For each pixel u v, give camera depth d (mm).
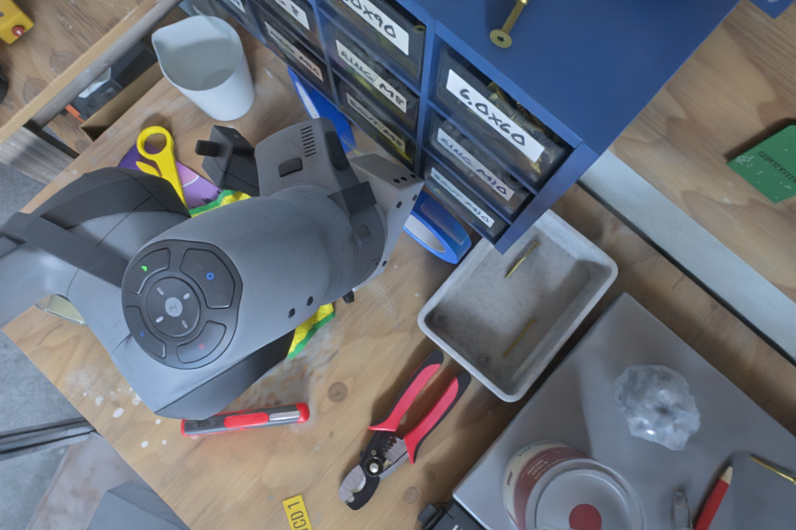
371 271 426
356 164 454
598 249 657
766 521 597
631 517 486
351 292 437
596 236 695
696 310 679
